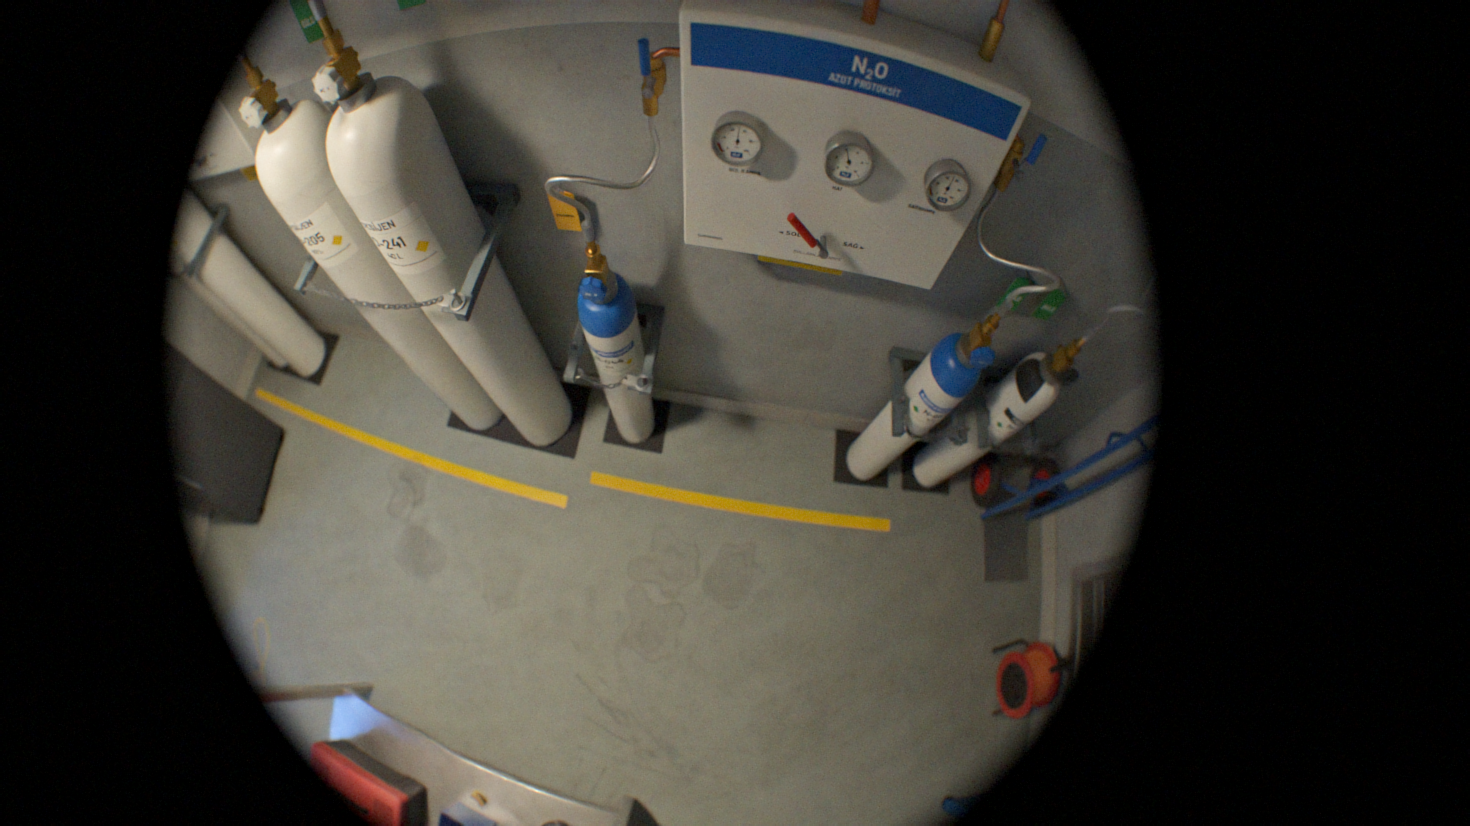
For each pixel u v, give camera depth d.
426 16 0.600
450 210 0.782
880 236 0.709
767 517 1.542
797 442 1.649
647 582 1.471
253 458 1.494
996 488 1.325
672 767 1.190
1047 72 0.442
